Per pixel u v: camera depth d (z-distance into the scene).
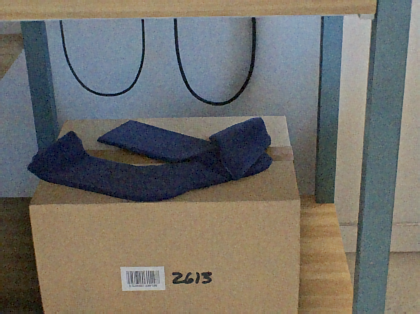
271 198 1.060
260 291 1.118
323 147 1.463
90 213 1.063
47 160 1.127
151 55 1.504
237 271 1.103
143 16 0.822
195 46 1.494
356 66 1.504
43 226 1.073
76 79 1.483
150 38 1.489
